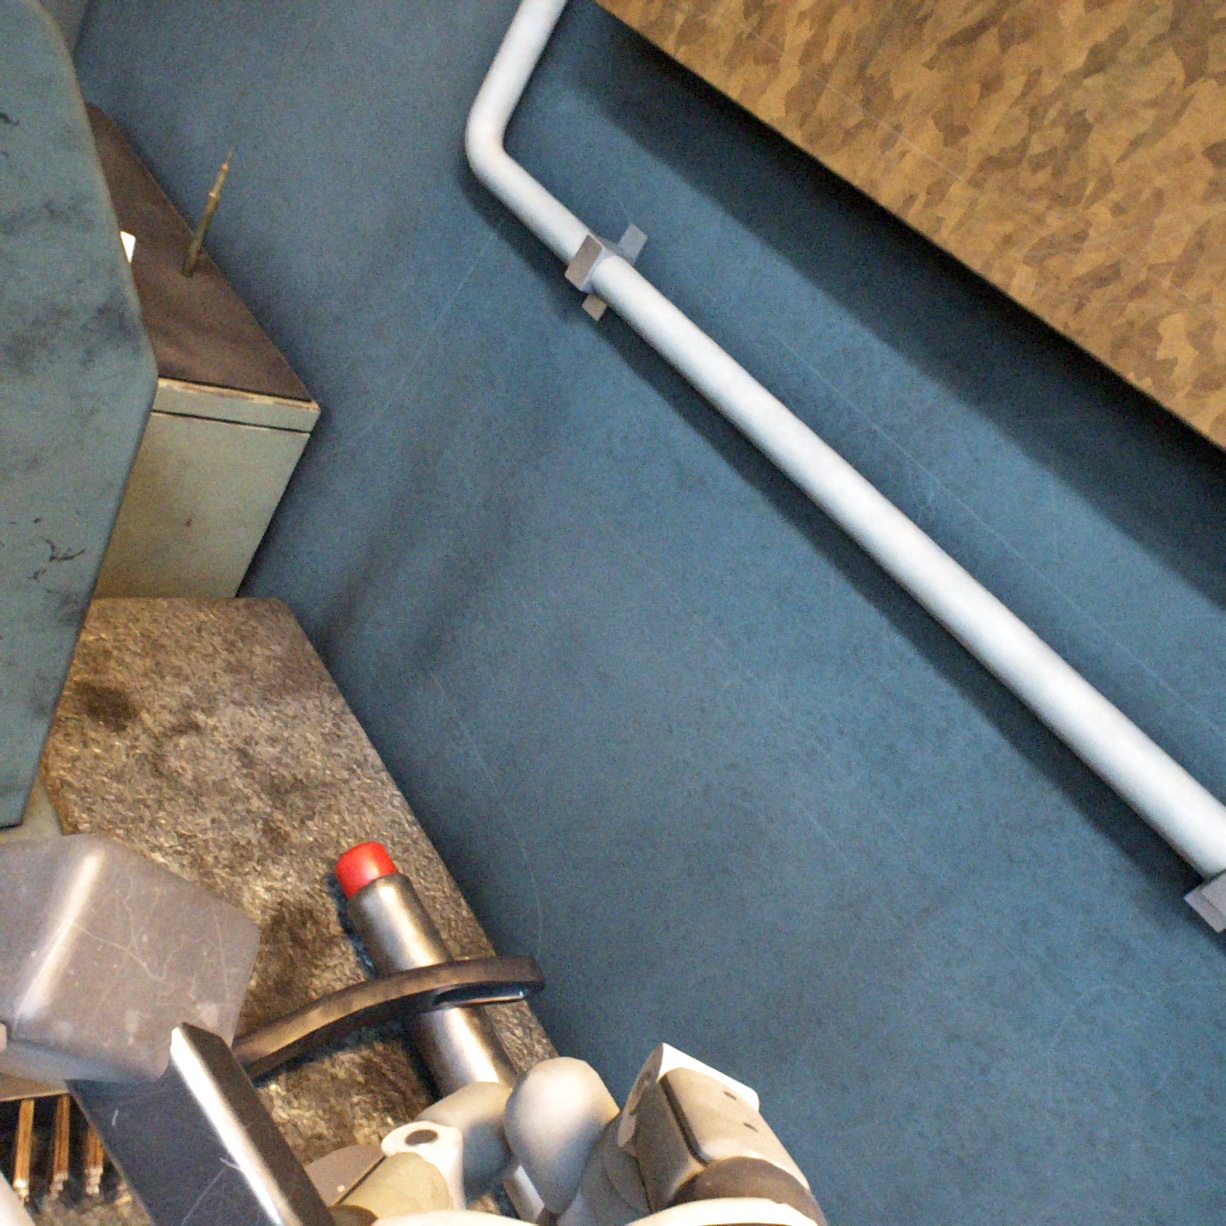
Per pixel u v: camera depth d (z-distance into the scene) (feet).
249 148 2.261
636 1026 1.558
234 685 1.851
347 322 2.026
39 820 1.359
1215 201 0.922
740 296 1.409
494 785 1.762
